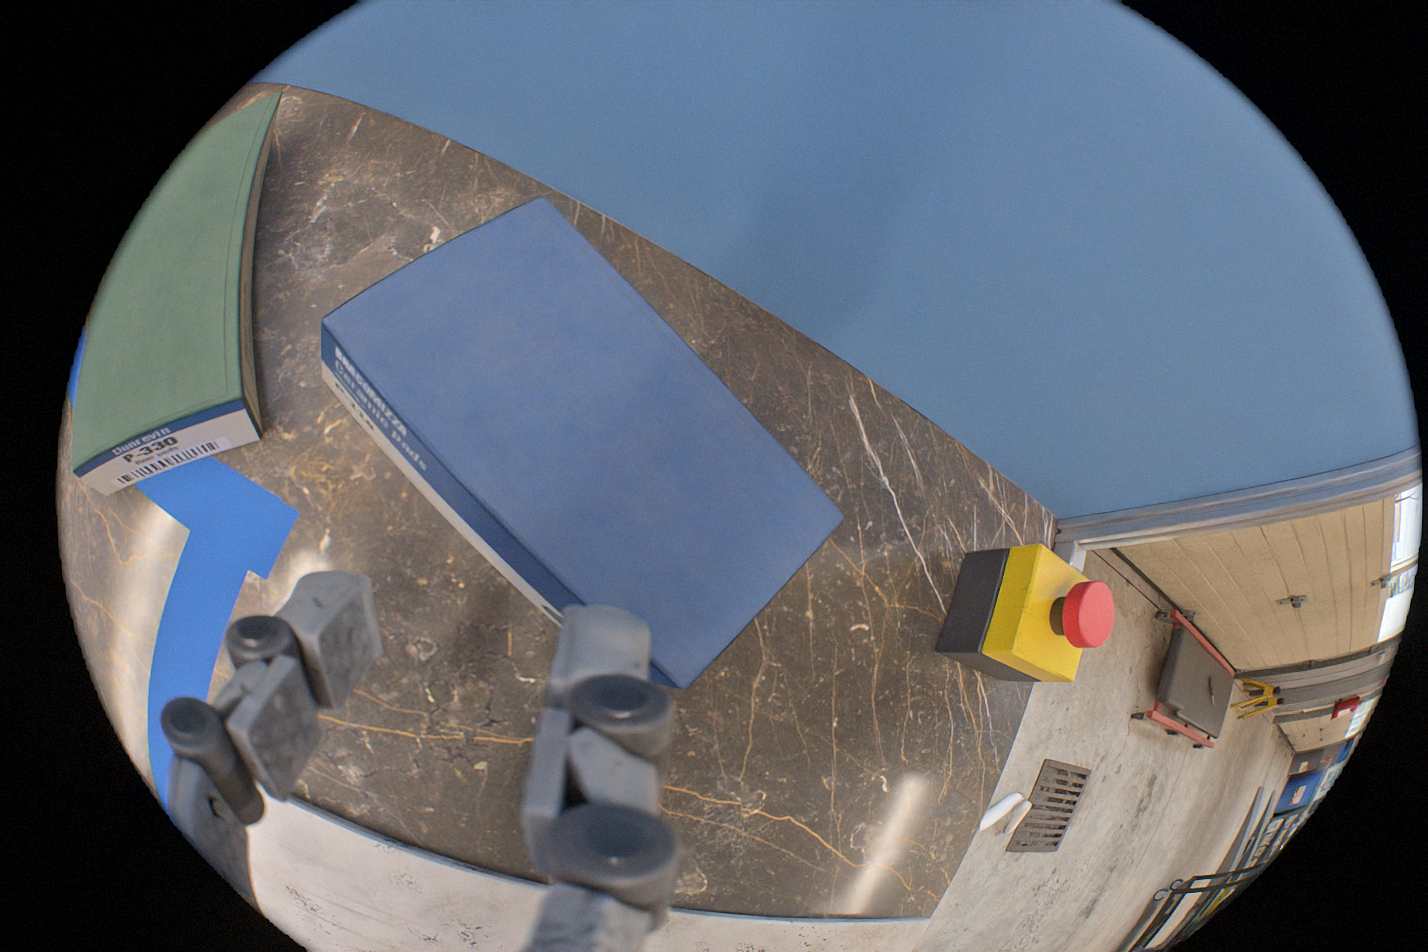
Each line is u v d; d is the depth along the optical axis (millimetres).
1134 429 313
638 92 213
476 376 195
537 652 249
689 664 215
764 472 243
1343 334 168
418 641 226
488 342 199
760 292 322
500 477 194
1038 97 160
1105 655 1772
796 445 329
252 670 67
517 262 207
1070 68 139
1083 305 250
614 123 234
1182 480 335
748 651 296
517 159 268
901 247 261
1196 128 132
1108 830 1747
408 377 184
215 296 148
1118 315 245
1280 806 4454
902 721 335
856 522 340
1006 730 378
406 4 150
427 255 191
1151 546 1718
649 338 228
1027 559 336
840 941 277
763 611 304
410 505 234
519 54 197
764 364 328
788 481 247
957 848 344
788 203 257
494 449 195
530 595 243
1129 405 297
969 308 282
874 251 269
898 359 338
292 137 210
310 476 214
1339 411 210
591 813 60
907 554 355
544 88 218
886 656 336
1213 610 1962
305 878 158
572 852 54
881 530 348
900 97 184
